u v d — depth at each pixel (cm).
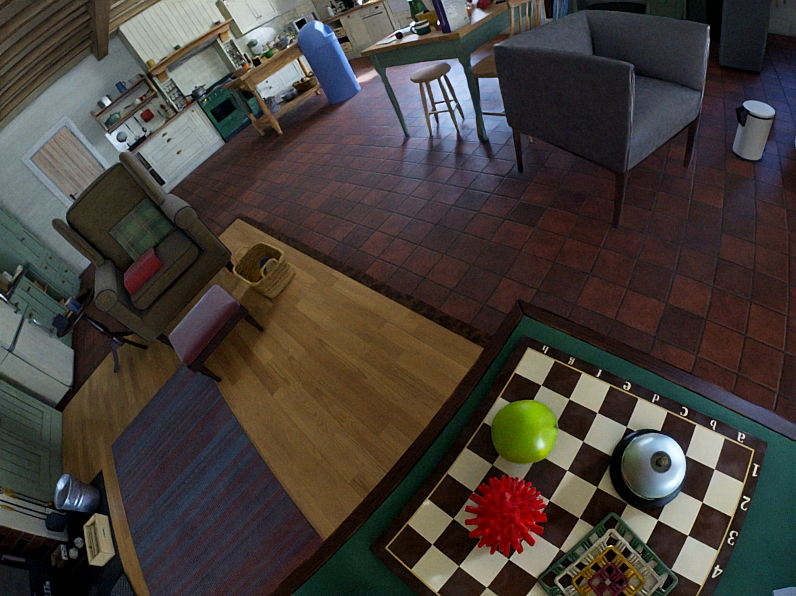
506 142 191.1
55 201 410.2
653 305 94.2
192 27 416.9
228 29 486.9
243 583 90.2
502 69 125.2
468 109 240.0
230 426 140.8
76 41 265.8
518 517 23.1
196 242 190.6
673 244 102.4
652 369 30.5
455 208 171.6
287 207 254.1
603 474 26.0
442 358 121.5
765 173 92.4
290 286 188.4
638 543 19.9
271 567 91.8
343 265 179.8
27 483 135.8
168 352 201.0
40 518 114.4
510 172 171.5
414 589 26.3
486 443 33.9
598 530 22.5
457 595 24.4
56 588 93.9
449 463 34.2
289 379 145.7
